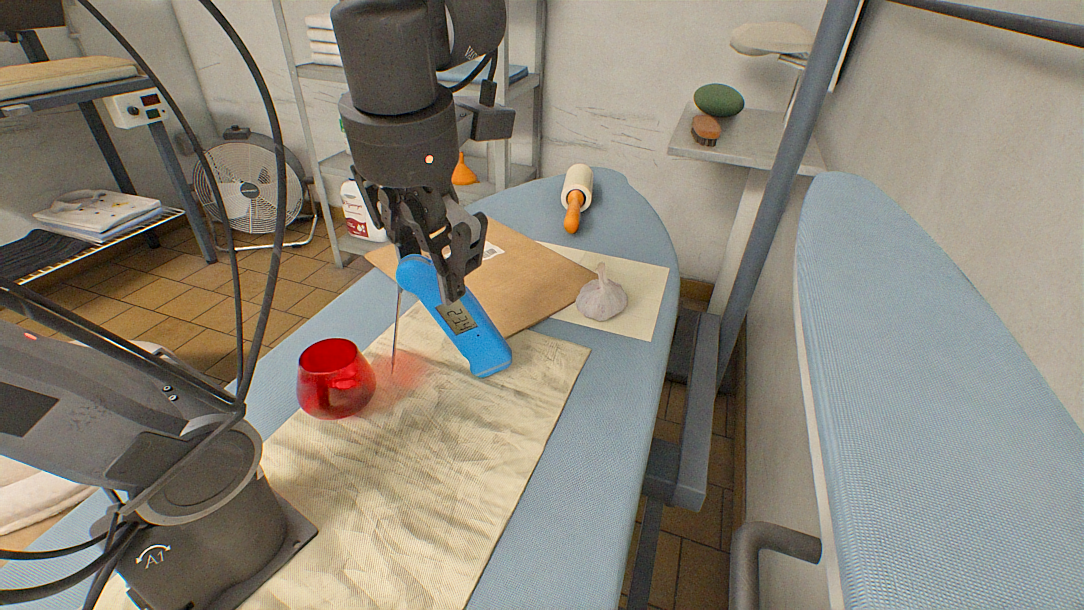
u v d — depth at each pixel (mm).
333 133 2451
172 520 256
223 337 1922
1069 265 423
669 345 571
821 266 360
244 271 2314
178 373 222
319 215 2786
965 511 199
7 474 1045
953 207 632
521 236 752
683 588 1217
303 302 2131
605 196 903
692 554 1288
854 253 378
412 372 504
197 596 305
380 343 538
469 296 443
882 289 337
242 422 268
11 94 1558
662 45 1749
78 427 212
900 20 1006
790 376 1179
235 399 257
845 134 1206
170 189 2548
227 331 1952
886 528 192
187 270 2302
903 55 941
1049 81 506
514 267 676
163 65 2380
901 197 796
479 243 360
